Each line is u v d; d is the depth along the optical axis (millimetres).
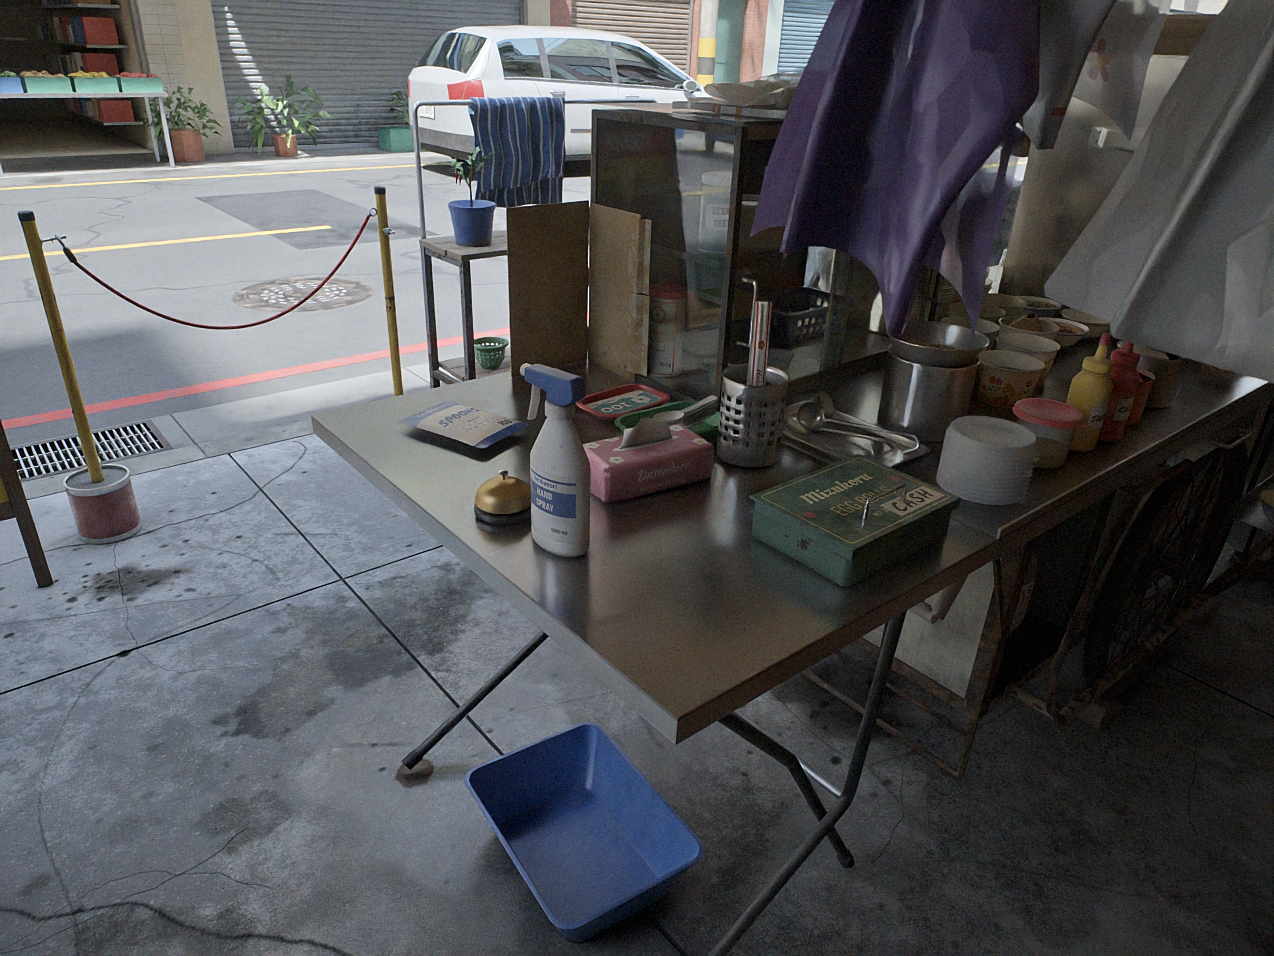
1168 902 1585
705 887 1582
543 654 2168
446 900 1539
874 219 588
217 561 2494
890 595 1053
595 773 1769
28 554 2312
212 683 2028
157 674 2050
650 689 884
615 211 1598
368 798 1739
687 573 1082
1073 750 1929
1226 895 1602
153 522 2678
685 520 1203
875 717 1372
